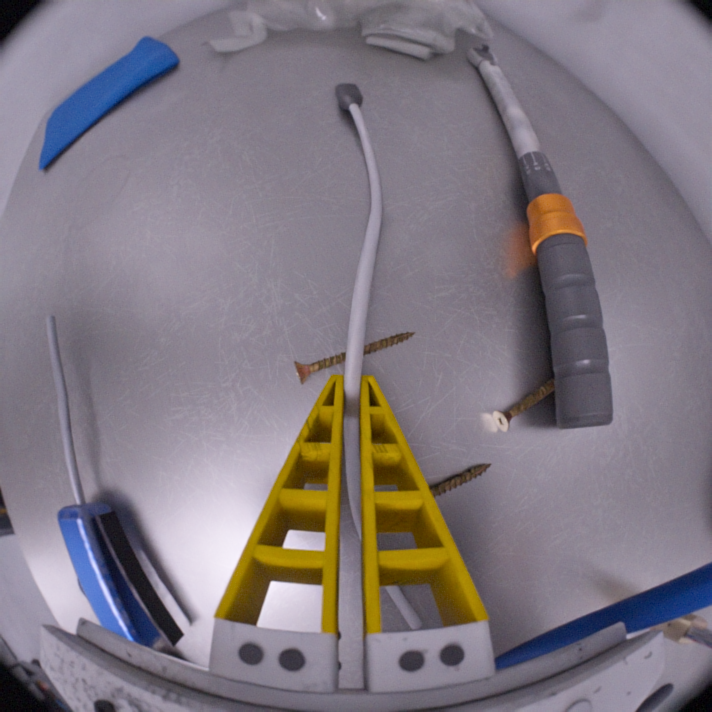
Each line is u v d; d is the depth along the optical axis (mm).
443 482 119
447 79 178
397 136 160
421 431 126
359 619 108
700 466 121
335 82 173
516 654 70
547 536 116
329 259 141
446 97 172
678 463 122
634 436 126
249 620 50
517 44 209
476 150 160
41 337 130
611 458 124
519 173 157
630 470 123
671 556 109
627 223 155
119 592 86
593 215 154
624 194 161
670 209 164
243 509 118
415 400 129
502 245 145
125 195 151
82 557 83
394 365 132
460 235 146
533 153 136
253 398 128
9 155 209
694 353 138
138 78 172
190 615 103
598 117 183
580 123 177
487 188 153
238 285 138
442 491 117
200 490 118
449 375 131
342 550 115
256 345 132
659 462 123
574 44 172
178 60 183
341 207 147
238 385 128
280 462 122
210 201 148
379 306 137
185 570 109
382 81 174
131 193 151
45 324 132
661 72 108
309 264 140
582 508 119
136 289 137
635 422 128
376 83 173
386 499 68
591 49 159
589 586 109
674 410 129
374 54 184
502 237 146
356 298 99
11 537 770
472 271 142
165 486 118
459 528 118
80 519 89
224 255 141
